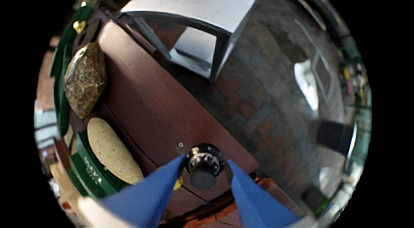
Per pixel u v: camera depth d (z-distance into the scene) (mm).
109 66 154
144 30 355
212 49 665
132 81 157
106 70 153
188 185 174
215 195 176
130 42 148
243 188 56
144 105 160
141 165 173
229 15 187
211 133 162
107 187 132
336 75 807
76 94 92
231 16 187
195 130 163
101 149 109
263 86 923
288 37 833
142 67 154
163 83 156
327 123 801
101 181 131
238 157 166
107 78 157
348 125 358
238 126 969
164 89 157
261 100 938
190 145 165
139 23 295
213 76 663
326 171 1044
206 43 660
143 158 171
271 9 782
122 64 153
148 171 174
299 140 972
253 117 957
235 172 80
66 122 165
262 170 1017
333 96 871
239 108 952
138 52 151
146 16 224
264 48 876
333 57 755
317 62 836
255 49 883
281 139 974
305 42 814
